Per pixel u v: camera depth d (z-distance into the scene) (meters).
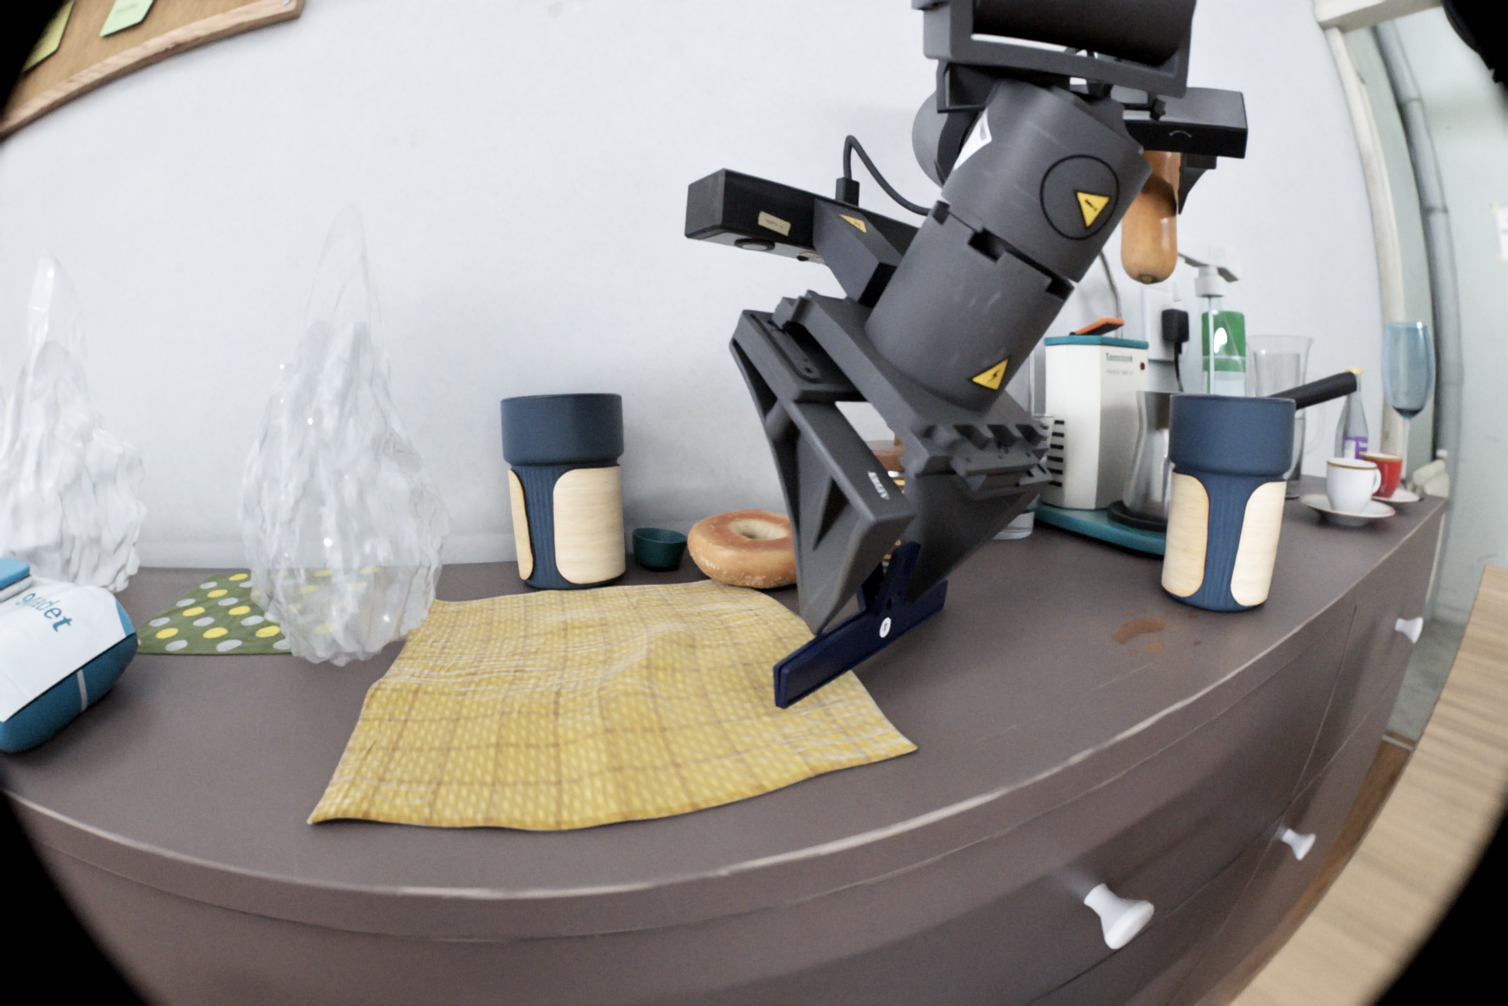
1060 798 0.158
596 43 0.379
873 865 0.138
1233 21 0.620
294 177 0.323
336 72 0.319
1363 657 0.290
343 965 0.099
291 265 0.333
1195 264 0.450
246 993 0.086
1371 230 0.856
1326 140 0.750
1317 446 0.763
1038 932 0.180
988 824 0.149
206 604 0.256
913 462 0.171
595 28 0.376
